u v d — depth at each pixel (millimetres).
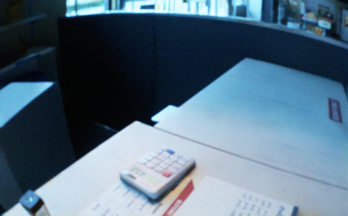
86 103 2396
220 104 795
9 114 817
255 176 494
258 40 1244
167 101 1789
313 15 6864
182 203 433
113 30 1784
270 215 384
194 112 746
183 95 1688
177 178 484
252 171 508
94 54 2020
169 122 694
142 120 2022
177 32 1501
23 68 1956
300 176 486
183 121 699
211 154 566
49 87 1077
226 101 815
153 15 1537
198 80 1572
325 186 440
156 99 1839
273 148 580
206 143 605
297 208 390
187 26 1444
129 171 483
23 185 863
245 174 501
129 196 445
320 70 1105
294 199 422
